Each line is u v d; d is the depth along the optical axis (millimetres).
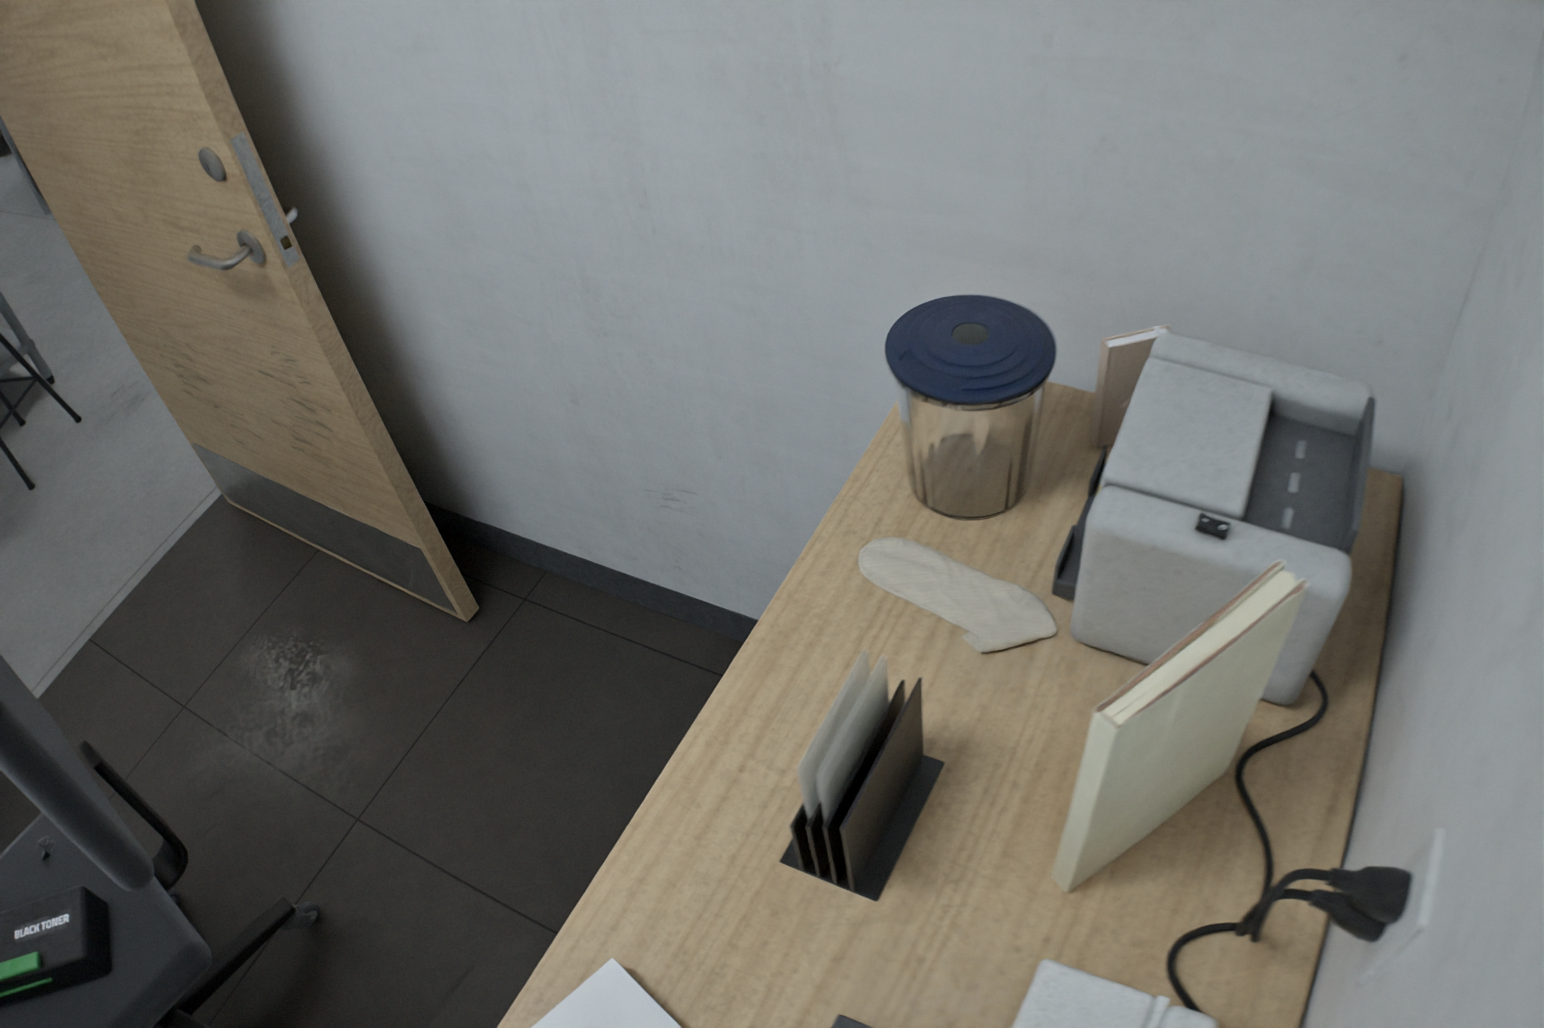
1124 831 761
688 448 1722
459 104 1376
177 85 1308
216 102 1315
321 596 2339
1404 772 684
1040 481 1089
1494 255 790
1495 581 590
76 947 1209
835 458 1563
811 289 1338
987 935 778
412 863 1854
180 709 2160
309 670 2195
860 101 1095
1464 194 825
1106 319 1151
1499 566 589
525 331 1698
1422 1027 443
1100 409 1069
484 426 1986
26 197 4544
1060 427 1139
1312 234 944
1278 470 861
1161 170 982
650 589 2132
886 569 1034
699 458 1727
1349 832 800
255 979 1710
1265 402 877
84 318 3471
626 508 1953
